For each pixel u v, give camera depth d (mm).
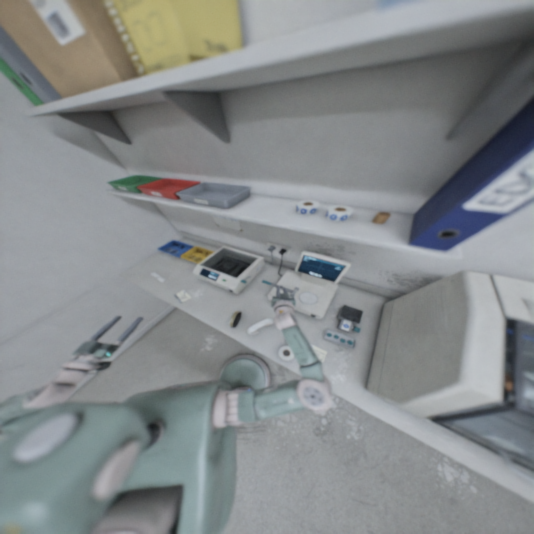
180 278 1021
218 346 1466
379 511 821
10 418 337
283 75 281
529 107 225
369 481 888
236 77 263
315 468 933
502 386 292
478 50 227
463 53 234
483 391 288
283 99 361
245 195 582
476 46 216
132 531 232
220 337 1524
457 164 329
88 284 1016
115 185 759
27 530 132
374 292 829
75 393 1280
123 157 810
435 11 138
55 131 659
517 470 295
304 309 726
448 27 146
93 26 275
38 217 729
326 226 424
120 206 956
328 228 416
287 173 505
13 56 382
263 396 364
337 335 690
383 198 445
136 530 233
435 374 356
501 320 339
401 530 781
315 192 518
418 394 367
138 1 230
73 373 354
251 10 281
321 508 839
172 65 276
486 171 231
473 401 302
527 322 335
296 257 898
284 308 460
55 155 687
